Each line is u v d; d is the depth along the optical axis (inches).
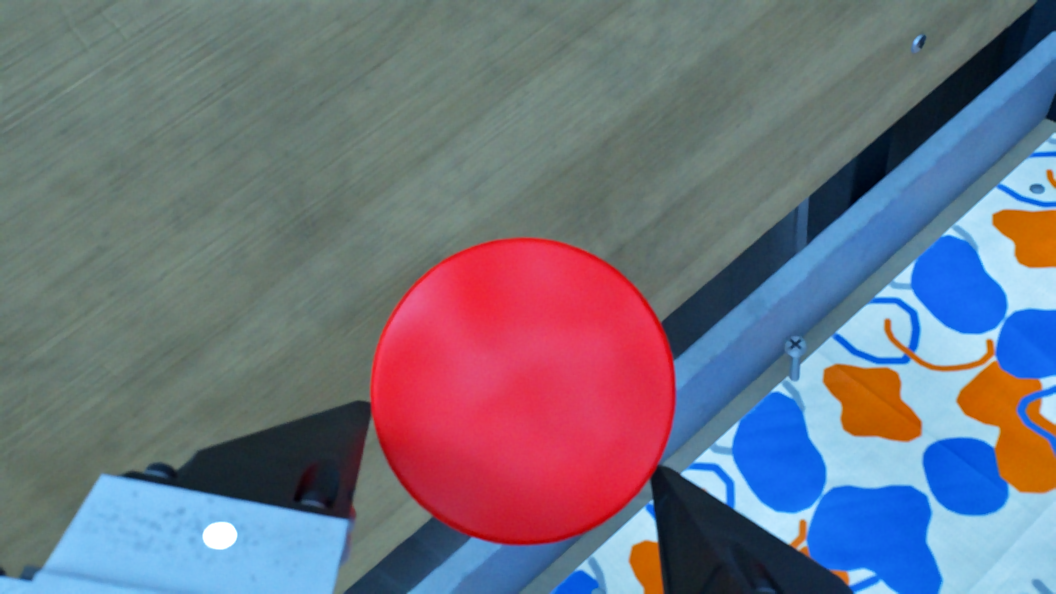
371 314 12.43
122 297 9.58
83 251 8.94
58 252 8.77
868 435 20.68
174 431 11.31
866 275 23.05
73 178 8.41
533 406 7.50
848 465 20.37
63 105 7.94
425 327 7.54
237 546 5.04
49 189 8.32
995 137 23.07
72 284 9.09
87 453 10.59
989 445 19.79
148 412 10.82
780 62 15.45
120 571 4.66
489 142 11.86
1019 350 20.97
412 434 7.39
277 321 11.31
